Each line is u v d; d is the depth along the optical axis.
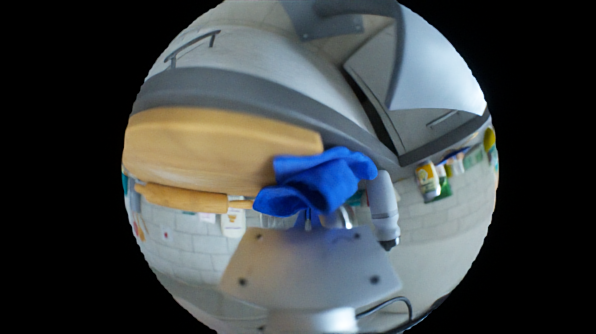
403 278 0.432
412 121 0.258
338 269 0.056
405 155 0.257
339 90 0.298
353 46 0.465
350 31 0.345
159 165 0.054
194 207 0.162
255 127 0.062
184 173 0.089
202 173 0.099
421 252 0.418
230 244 0.397
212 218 0.332
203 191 0.197
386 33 0.223
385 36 0.239
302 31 0.362
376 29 0.278
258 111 0.063
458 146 0.139
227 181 0.141
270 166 0.108
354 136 0.115
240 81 0.053
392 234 0.185
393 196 0.215
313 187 0.122
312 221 0.130
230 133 0.053
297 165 0.098
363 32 0.331
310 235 0.088
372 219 0.235
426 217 0.474
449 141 0.139
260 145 0.071
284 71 0.162
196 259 0.246
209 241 0.337
